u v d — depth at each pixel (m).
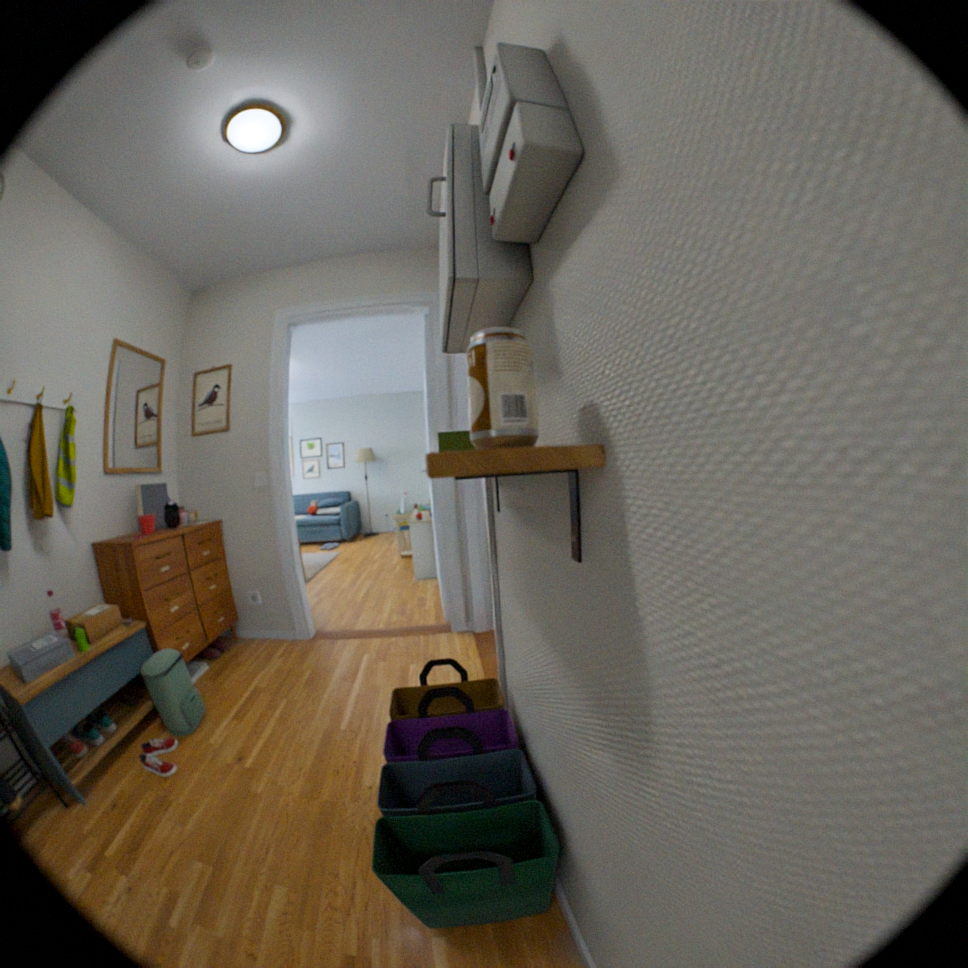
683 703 0.173
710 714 0.147
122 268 0.768
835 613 0.082
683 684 0.176
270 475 1.713
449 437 0.423
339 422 5.564
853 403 0.074
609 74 0.127
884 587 0.061
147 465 1.267
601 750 0.288
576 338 0.306
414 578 3.103
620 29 0.081
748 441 0.131
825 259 0.067
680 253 0.148
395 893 0.266
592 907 0.239
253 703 1.085
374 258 1.774
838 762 0.058
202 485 1.625
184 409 1.564
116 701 0.622
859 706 0.059
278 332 1.674
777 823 0.072
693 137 0.099
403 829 0.395
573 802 0.361
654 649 0.212
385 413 5.722
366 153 0.941
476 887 0.291
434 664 0.851
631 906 0.156
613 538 0.273
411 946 0.229
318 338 2.951
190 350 1.541
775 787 0.084
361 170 1.043
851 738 0.057
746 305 0.115
